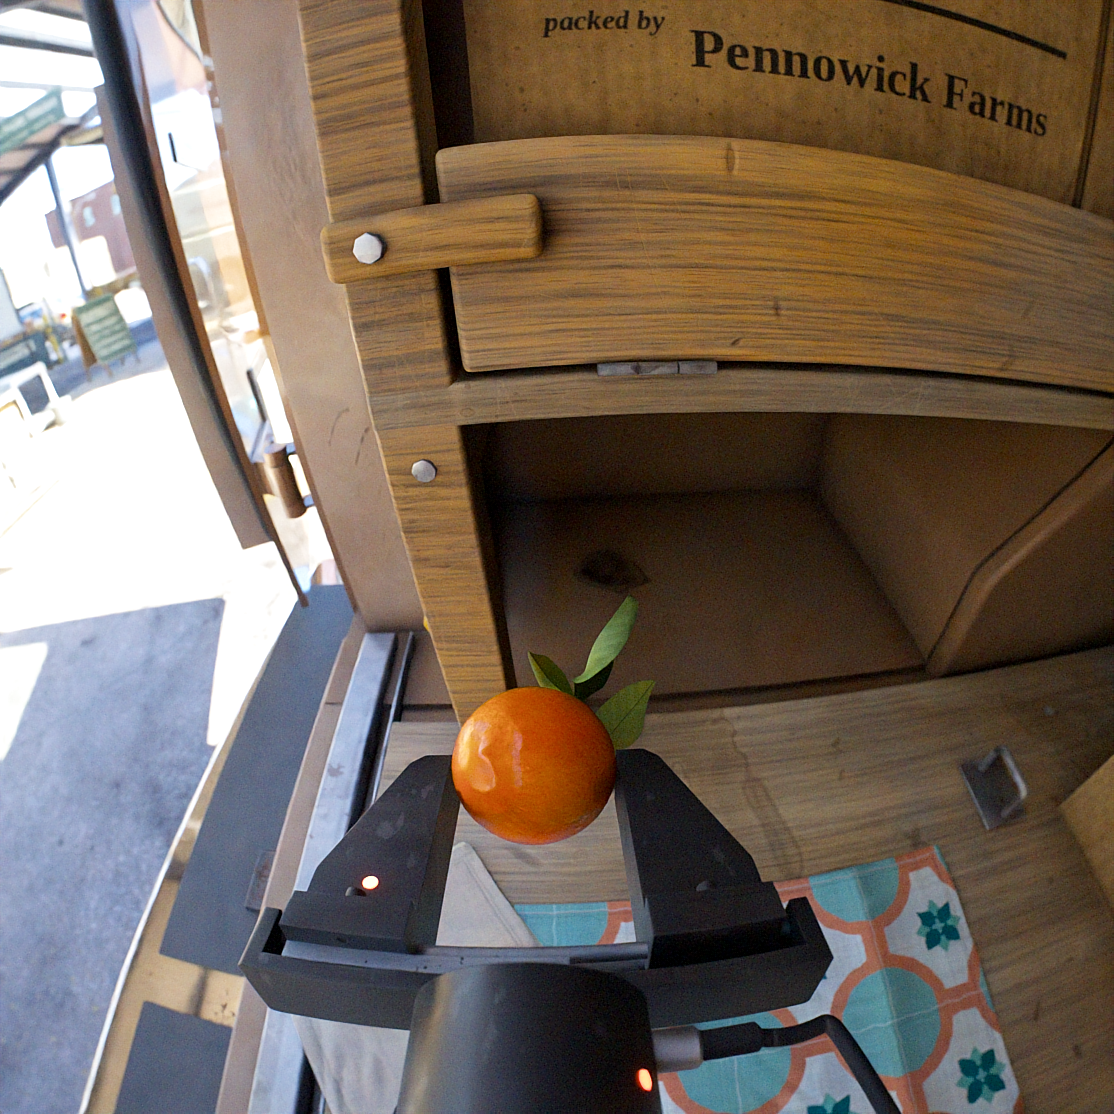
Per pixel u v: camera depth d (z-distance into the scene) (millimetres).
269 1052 228
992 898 258
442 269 197
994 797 313
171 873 397
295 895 120
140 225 389
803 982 103
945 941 245
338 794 383
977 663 417
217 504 1882
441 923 302
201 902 374
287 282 324
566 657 498
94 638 1317
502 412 225
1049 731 346
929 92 152
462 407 224
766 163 157
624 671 480
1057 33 117
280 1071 219
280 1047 231
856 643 475
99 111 305
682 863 137
